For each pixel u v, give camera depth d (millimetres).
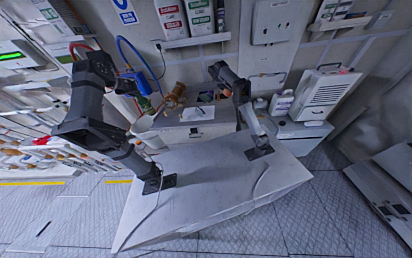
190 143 995
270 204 1085
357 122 1212
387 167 870
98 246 1003
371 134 1102
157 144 1111
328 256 815
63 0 748
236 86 500
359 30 854
